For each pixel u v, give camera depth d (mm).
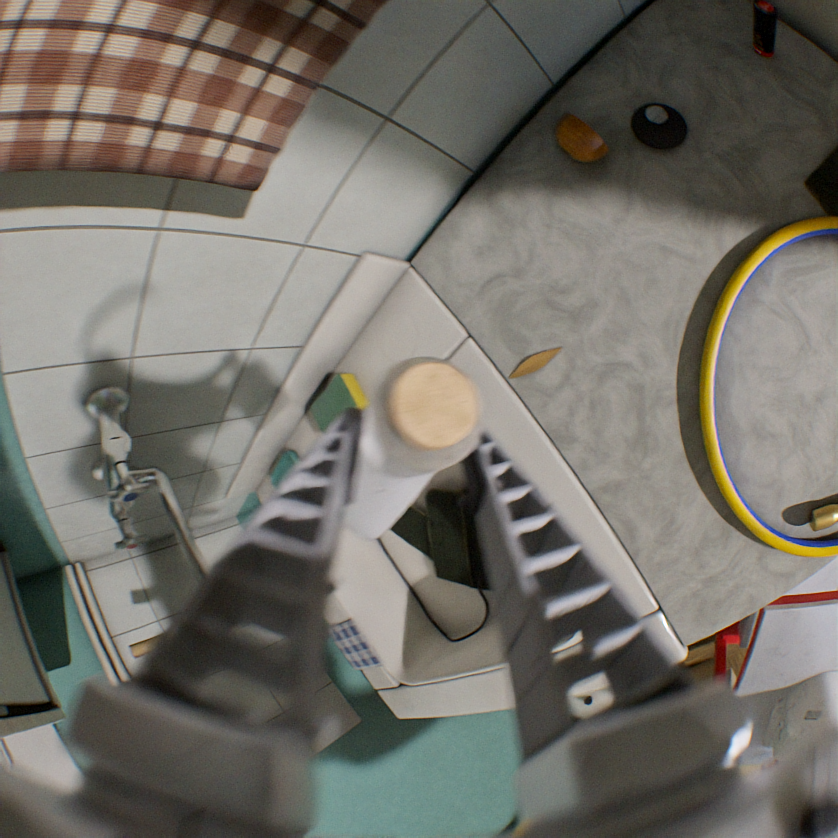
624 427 338
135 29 76
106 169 134
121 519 389
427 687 560
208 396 457
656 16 197
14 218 131
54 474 346
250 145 184
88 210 177
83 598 518
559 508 389
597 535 364
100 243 206
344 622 667
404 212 391
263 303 388
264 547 59
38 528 391
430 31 200
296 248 351
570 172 324
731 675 747
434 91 262
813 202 173
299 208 310
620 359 332
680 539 310
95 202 177
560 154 325
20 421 254
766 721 322
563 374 371
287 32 127
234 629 54
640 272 305
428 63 231
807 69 110
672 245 280
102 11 54
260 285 363
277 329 438
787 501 236
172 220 238
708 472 289
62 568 520
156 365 353
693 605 300
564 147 287
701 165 240
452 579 661
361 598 693
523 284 381
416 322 470
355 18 137
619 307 325
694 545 300
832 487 201
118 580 598
